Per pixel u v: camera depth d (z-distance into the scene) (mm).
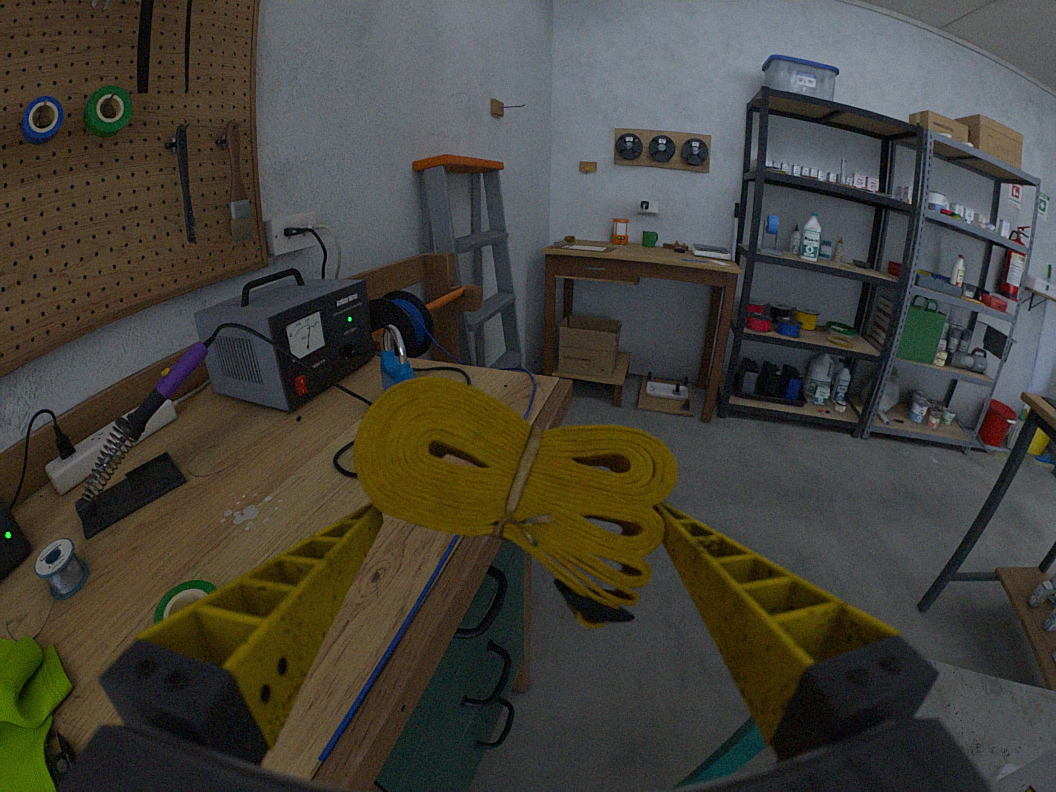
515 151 1820
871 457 1895
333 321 570
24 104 183
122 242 402
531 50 1756
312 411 526
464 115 1311
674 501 1678
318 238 692
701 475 1830
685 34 1800
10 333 259
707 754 775
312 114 709
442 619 272
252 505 356
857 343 2014
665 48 1875
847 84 1619
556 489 125
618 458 135
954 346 1849
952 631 901
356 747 179
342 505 369
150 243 449
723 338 2030
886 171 1735
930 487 1618
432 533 345
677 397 2429
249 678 51
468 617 472
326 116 748
